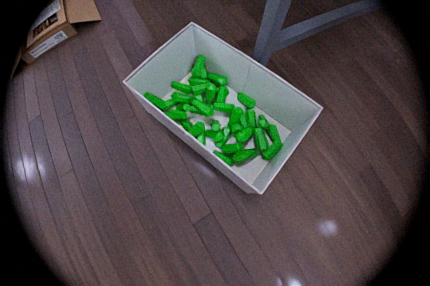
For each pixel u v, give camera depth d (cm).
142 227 58.0
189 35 58.5
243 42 78.9
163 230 57.8
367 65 76.6
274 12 39.9
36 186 60.9
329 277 53.2
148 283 53.0
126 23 82.7
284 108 58.7
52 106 70.3
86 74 74.5
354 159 64.4
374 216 58.5
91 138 66.4
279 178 62.6
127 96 71.3
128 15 84.2
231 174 49.1
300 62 76.2
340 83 73.5
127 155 64.7
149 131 67.2
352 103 70.9
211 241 57.0
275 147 60.3
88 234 56.8
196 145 50.5
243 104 67.9
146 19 83.2
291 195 61.0
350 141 66.3
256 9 85.0
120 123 68.1
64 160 63.9
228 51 54.9
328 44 79.4
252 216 59.1
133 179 62.3
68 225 57.5
